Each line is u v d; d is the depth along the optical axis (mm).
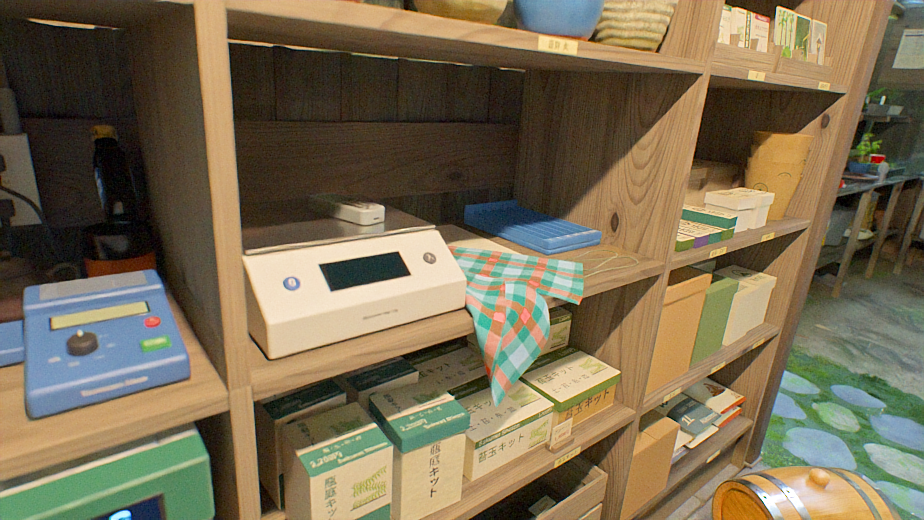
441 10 622
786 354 1654
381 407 792
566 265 935
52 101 729
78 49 731
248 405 526
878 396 2253
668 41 938
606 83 1054
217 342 522
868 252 4542
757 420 1722
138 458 468
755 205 1313
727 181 1599
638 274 950
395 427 748
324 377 576
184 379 525
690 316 1209
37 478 438
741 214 1272
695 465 1466
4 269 599
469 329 704
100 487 434
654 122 982
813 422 2041
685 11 906
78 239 794
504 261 929
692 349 1271
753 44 1091
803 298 1598
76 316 539
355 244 671
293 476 713
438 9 624
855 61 1347
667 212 987
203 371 541
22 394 485
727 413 1665
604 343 1153
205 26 409
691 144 936
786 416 2067
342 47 826
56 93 730
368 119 1043
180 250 625
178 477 464
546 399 986
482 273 862
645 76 983
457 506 828
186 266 607
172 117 544
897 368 2529
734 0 1558
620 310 1106
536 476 925
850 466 1800
